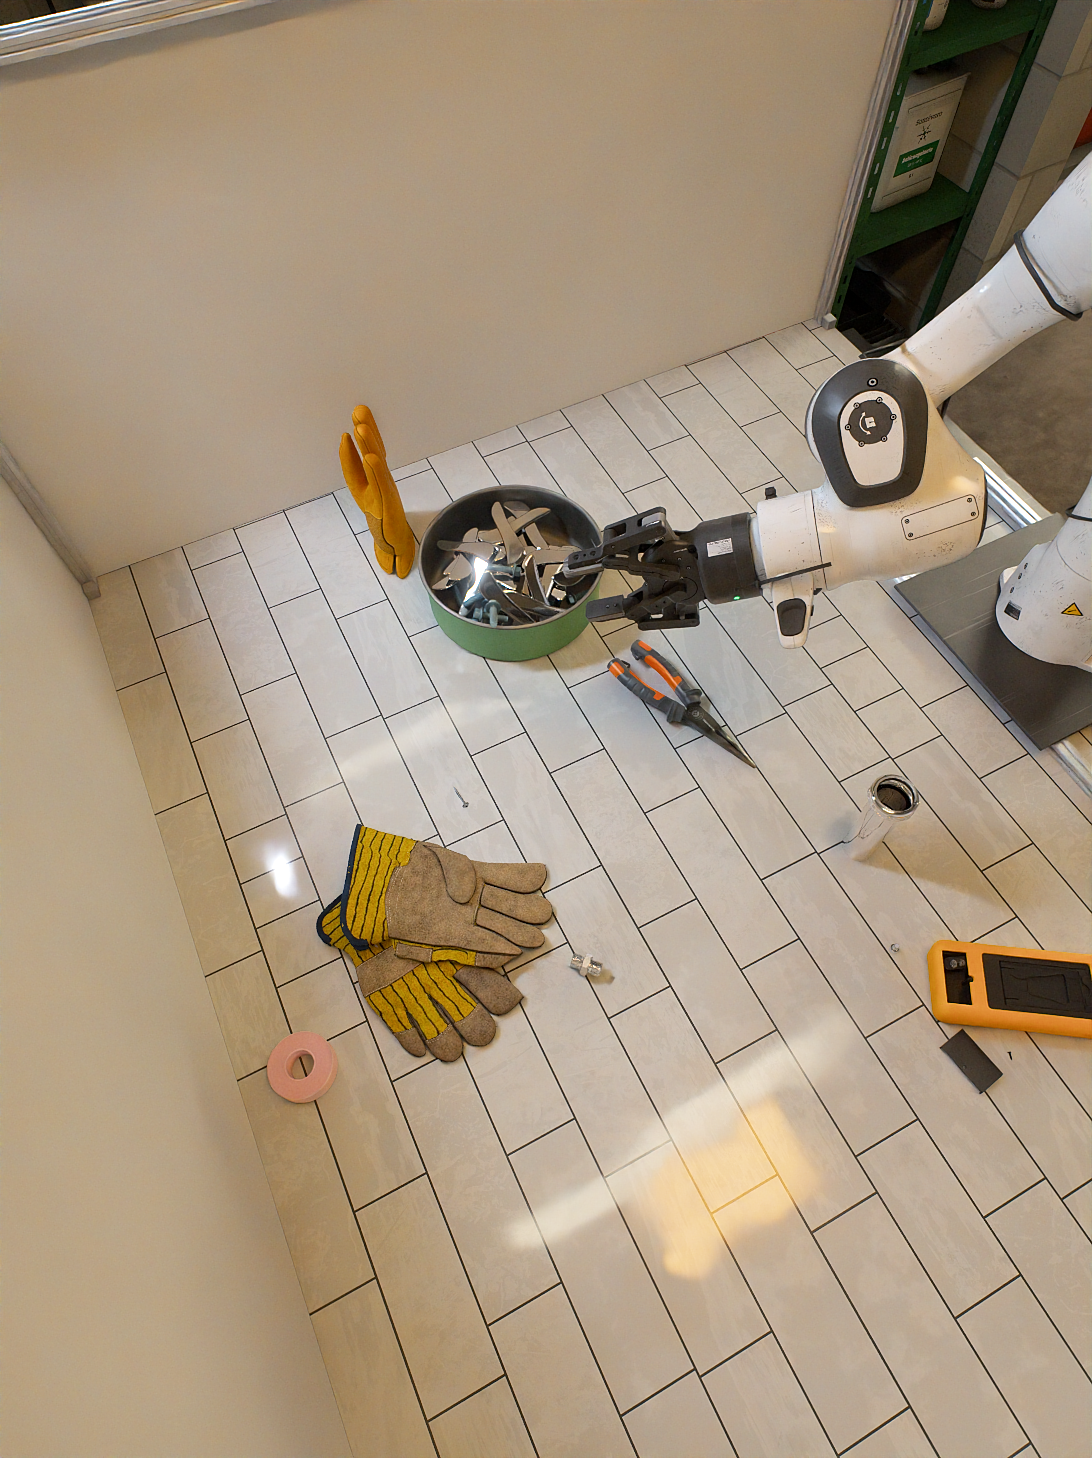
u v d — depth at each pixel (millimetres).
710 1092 956
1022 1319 851
